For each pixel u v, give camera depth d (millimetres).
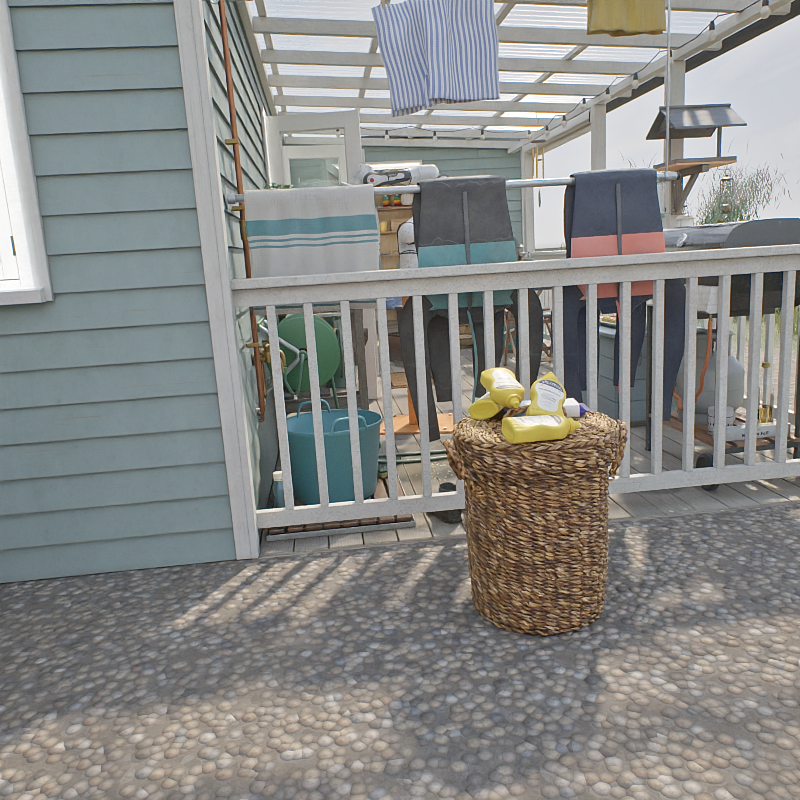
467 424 1960
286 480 2486
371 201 2455
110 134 2162
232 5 3343
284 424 2447
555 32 4035
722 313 2551
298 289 2362
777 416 2678
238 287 2311
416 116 6428
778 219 2642
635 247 2575
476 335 2646
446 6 2245
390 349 6599
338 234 2460
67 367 2269
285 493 2495
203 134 2175
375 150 7741
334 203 2441
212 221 2226
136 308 2263
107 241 2213
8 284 2204
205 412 2352
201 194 2207
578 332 2720
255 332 2666
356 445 2490
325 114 4678
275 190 2431
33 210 2159
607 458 1782
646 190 2556
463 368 6188
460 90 2295
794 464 2699
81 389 2291
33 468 2321
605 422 1897
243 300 2349
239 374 2345
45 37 2084
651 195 2561
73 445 2328
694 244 2847
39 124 2127
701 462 2861
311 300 2374
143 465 2358
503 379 1969
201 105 2158
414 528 2638
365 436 2795
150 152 2179
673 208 4378
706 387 3063
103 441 2337
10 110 2099
